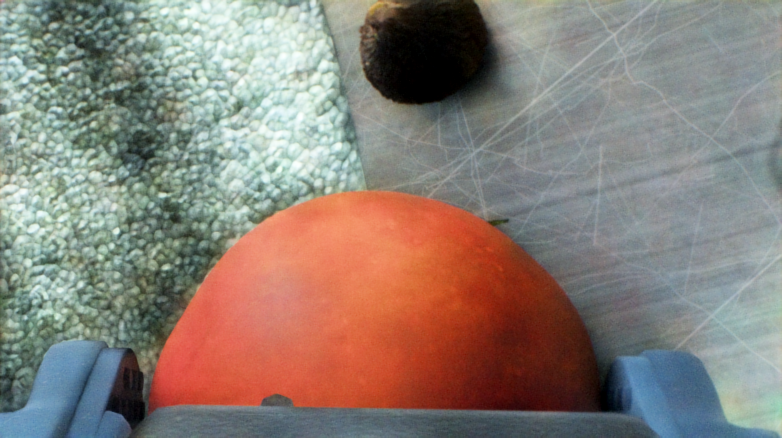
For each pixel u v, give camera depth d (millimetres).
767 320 361
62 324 432
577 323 167
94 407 157
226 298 164
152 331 421
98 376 165
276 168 403
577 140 374
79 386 162
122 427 155
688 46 361
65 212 428
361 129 394
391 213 164
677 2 360
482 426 79
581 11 370
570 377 160
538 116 377
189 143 412
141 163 418
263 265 163
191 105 410
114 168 421
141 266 421
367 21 365
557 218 378
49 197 429
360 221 163
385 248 158
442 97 374
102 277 425
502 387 154
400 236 160
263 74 401
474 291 156
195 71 409
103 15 417
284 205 403
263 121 403
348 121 394
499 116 381
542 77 375
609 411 173
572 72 372
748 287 362
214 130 409
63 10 422
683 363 162
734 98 358
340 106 394
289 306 157
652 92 365
